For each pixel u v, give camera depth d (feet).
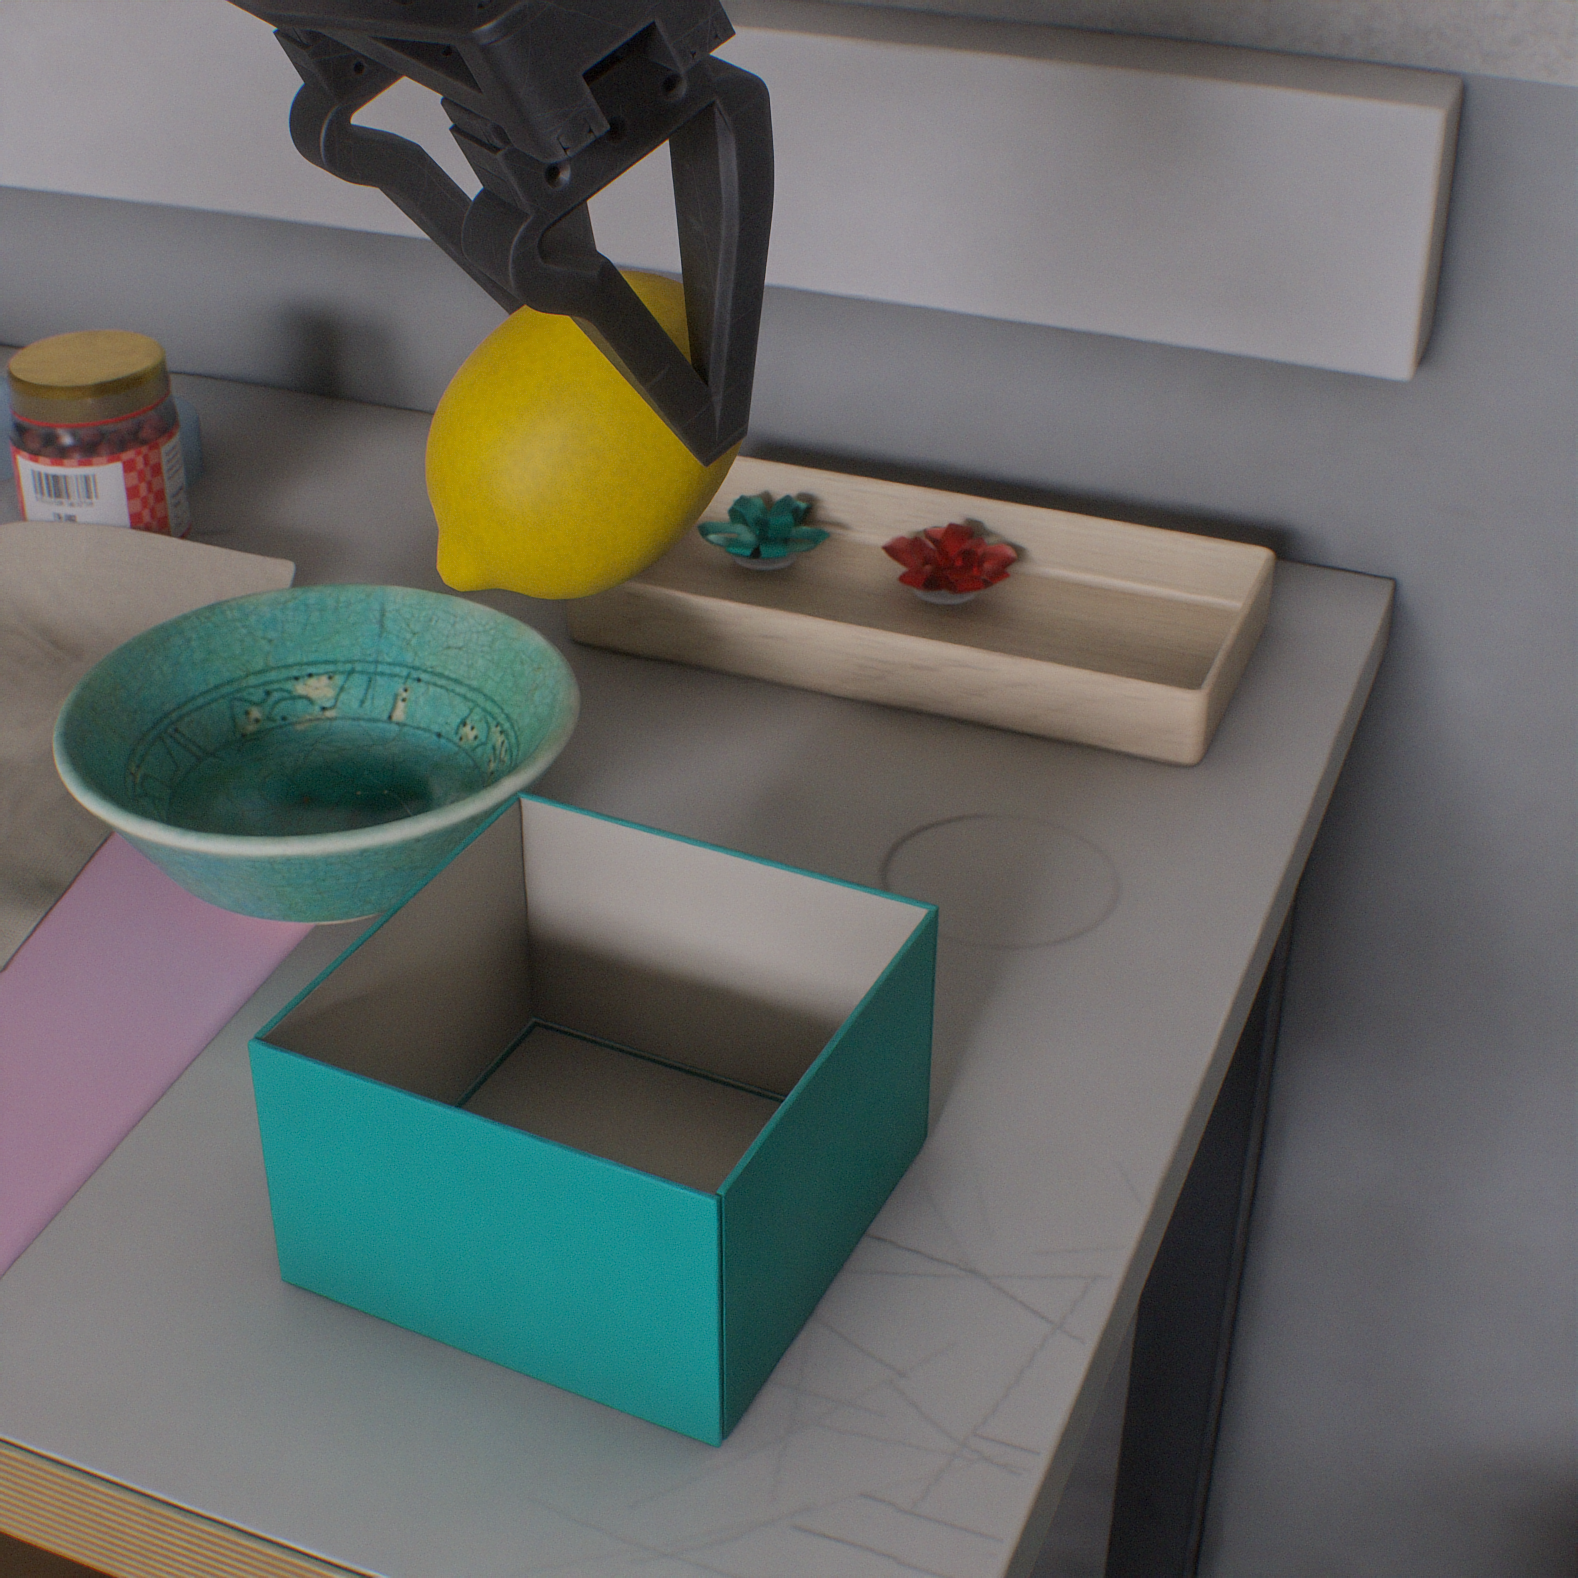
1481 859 3.248
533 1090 2.182
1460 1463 3.774
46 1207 2.050
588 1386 1.850
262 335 3.608
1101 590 3.024
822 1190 1.893
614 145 1.250
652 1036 2.214
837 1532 1.754
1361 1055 3.476
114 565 2.990
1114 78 2.746
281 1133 1.875
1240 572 2.959
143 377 2.938
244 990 2.321
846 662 2.782
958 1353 1.912
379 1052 2.019
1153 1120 2.160
